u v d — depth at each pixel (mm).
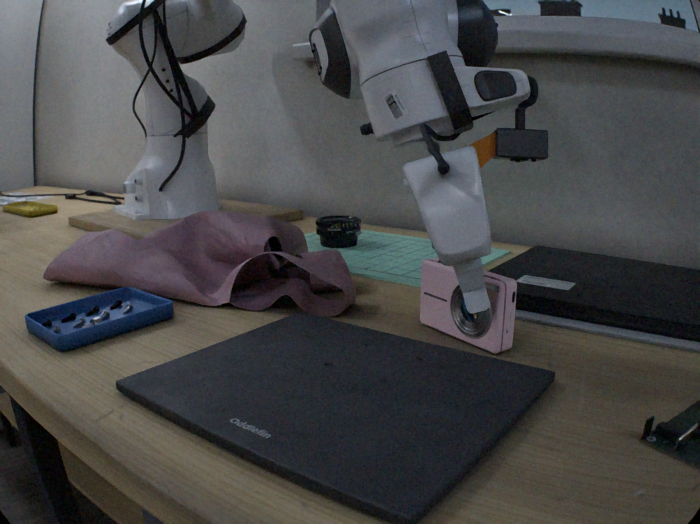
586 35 729
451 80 438
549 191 844
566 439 340
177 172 996
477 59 555
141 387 390
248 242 643
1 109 1654
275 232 678
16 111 1709
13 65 1652
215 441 337
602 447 326
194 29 958
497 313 464
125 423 359
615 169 778
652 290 569
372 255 798
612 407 374
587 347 482
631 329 506
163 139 984
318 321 527
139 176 1019
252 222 665
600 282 603
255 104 1155
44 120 1731
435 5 449
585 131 794
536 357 467
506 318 468
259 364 435
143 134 1394
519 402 371
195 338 511
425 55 441
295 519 274
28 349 467
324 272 587
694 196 711
